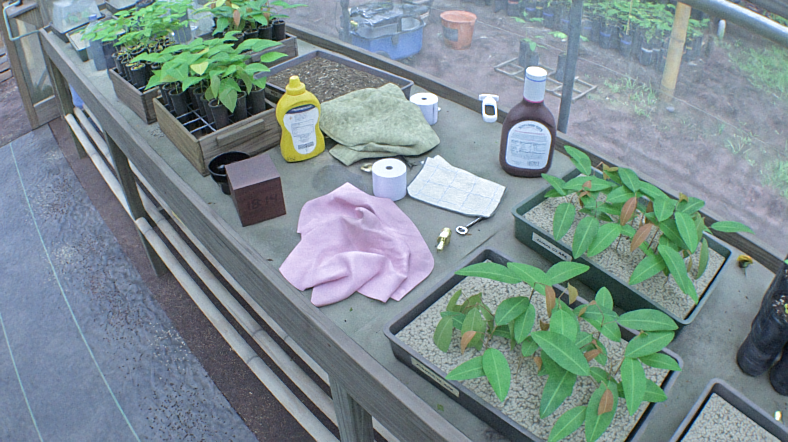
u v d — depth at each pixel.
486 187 1.083
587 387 0.670
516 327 0.703
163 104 1.318
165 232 1.810
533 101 1.008
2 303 1.928
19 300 1.945
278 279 0.872
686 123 2.881
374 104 1.238
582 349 0.643
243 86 1.193
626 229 0.824
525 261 0.934
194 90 1.195
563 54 3.201
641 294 0.770
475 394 0.661
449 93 1.393
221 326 1.476
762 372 0.677
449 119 1.325
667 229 0.796
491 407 0.644
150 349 1.769
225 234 0.963
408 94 1.359
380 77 1.420
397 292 0.887
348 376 0.796
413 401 0.688
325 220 1.037
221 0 1.558
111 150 1.670
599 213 0.878
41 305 1.926
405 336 0.760
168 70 1.112
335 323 0.845
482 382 0.692
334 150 1.211
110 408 1.567
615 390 0.588
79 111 2.637
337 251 0.957
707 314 0.802
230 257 0.993
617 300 0.826
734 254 0.820
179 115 1.229
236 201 0.990
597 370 0.643
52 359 1.712
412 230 1.004
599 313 0.698
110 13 2.412
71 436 1.466
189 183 1.160
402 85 1.376
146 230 1.816
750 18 0.821
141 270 2.084
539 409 0.599
